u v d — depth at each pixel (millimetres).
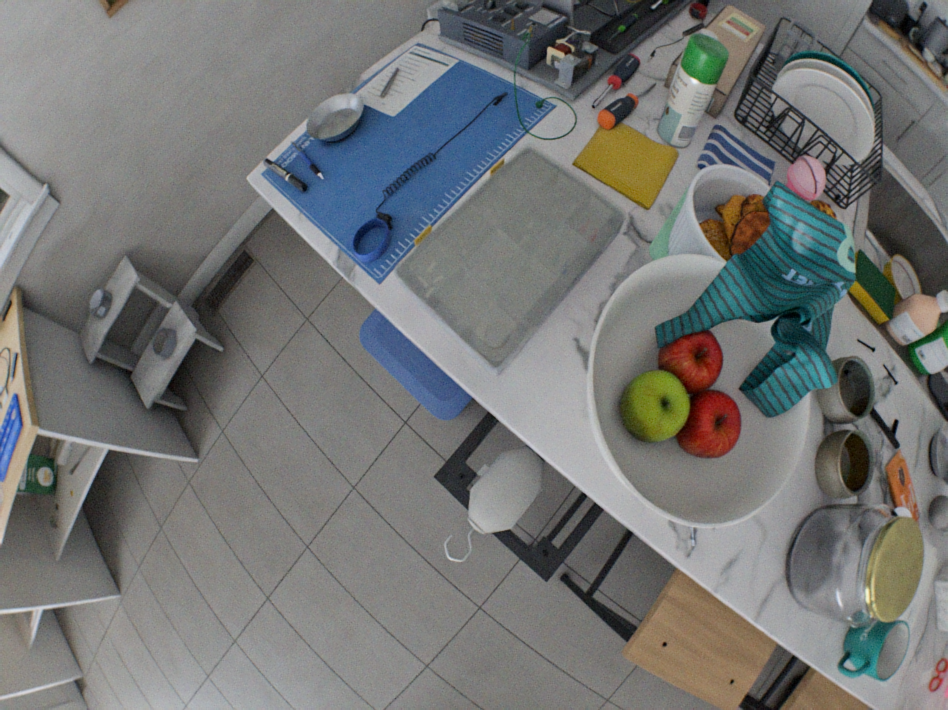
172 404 1312
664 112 549
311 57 1356
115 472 1310
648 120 599
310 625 1144
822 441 413
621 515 417
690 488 395
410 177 568
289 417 1389
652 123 596
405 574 1211
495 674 1089
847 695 458
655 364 467
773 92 477
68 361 870
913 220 600
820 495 402
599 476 433
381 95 630
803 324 298
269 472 1324
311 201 565
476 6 610
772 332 335
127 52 694
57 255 812
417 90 633
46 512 932
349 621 1154
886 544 234
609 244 515
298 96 1441
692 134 552
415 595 1187
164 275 1344
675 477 408
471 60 660
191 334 1250
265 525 1261
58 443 979
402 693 1066
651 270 387
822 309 288
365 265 524
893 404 428
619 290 371
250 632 1120
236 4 920
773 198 345
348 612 1164
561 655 1103
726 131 580
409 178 567
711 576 386
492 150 578
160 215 1181
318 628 1141
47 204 690
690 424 383
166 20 744
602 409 429
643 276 390
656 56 663
